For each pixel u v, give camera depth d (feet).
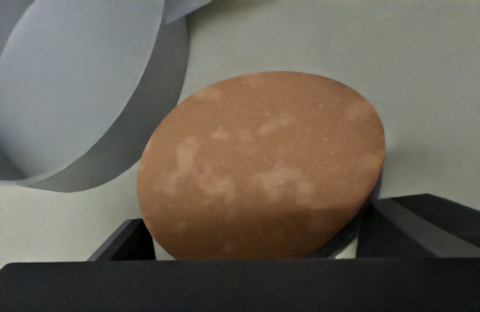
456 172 0.526
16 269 0.261
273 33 0.604
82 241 0.808
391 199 0.313
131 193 0.741
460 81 0.528
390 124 0.545
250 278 0.178
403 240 0.258
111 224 0.768
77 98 0.787
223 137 0.302
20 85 0.866
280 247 0.284
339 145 0.264
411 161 0.538
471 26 0.530
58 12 0.801
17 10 0.832
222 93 0.300
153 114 0.608
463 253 0.224
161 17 0.473
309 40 0.584
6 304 0.220
